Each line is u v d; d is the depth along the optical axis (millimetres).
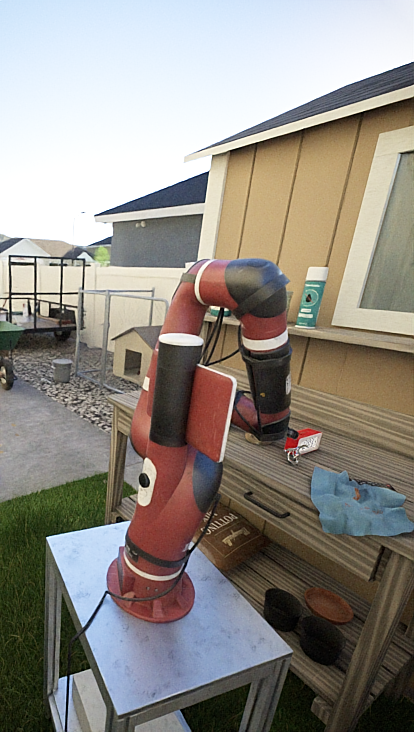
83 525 2221
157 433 751
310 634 1262
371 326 1332
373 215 1286
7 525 2086
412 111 1182
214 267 815
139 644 758
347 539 961
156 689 677
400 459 1244
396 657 1205
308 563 1590
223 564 1493
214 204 1815
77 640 1522
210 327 1899
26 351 6855
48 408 4077
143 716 664
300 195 1496
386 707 1323
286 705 1320
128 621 807
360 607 1385
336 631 1208
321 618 1242
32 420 3742
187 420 734
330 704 1084
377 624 929
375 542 908
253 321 774
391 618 901
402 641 1259
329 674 1148
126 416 1705
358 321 1364
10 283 5947
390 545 868
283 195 1552
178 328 897
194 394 711
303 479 1104
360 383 1401
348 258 1366
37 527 2176
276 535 1780
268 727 823
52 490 2564
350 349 1415
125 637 772
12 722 1241
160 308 5615
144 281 5838
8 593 1662
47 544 1043
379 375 1347
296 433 1158
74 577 919
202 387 688
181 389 706
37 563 1925
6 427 3560
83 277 6570
